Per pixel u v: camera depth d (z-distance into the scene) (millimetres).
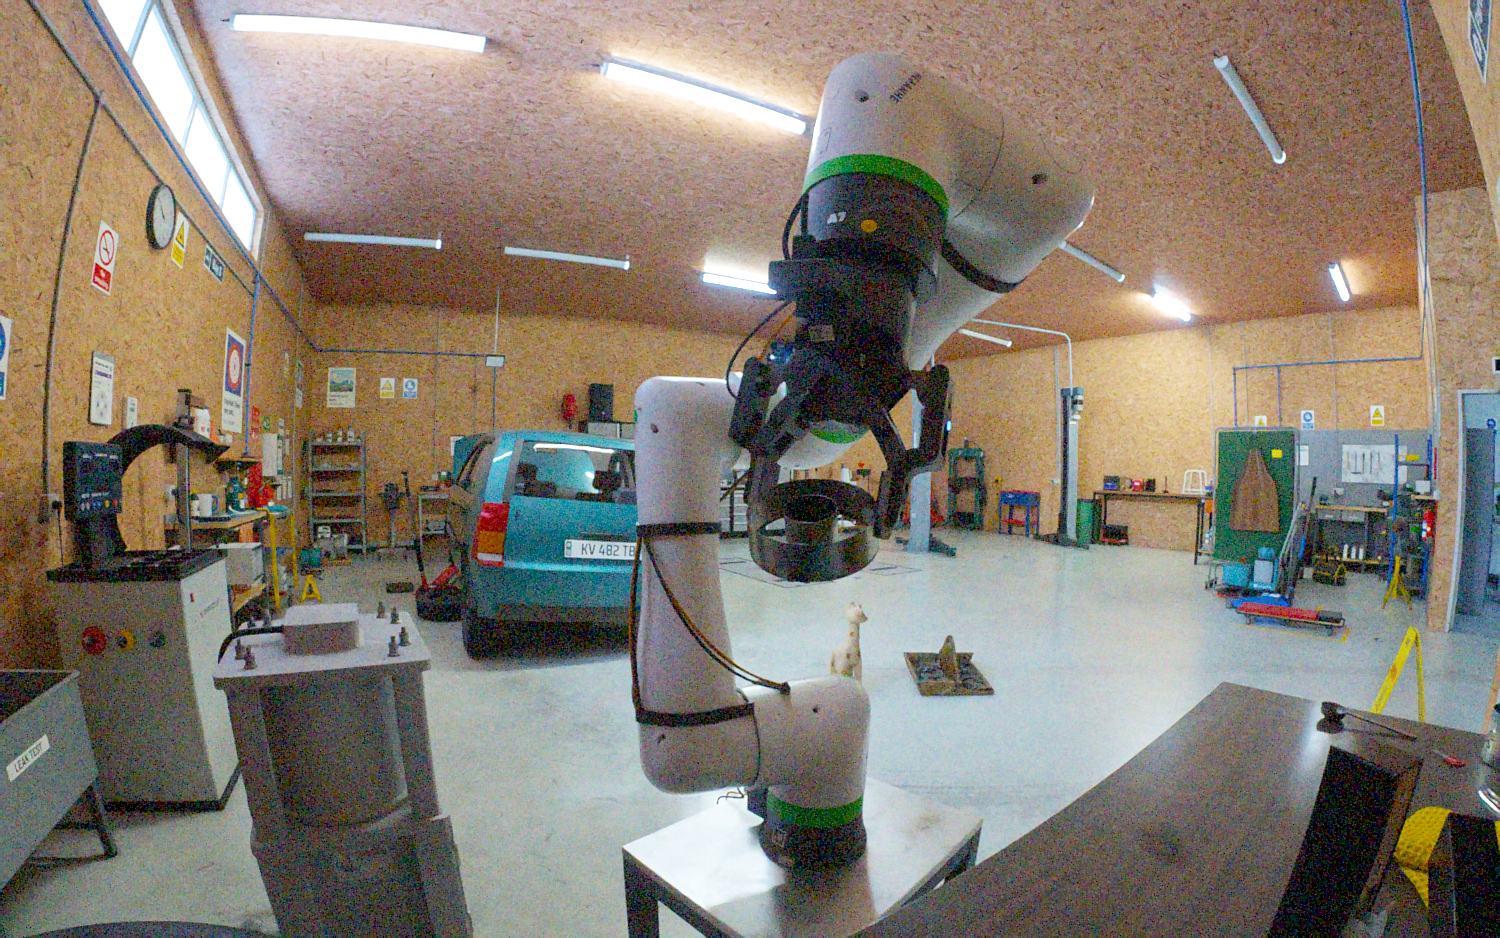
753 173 4680
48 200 1237
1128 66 2652
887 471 337
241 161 3347
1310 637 3355
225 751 1726
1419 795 349
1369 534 5709
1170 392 8541
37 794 838
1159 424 8757
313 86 2861
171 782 1474
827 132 363
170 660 1499
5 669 1024
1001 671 3396
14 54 825
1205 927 300
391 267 6525
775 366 395
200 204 2755
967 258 449
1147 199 4304
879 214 333
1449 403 2818
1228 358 7586
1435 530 3212
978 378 12231
